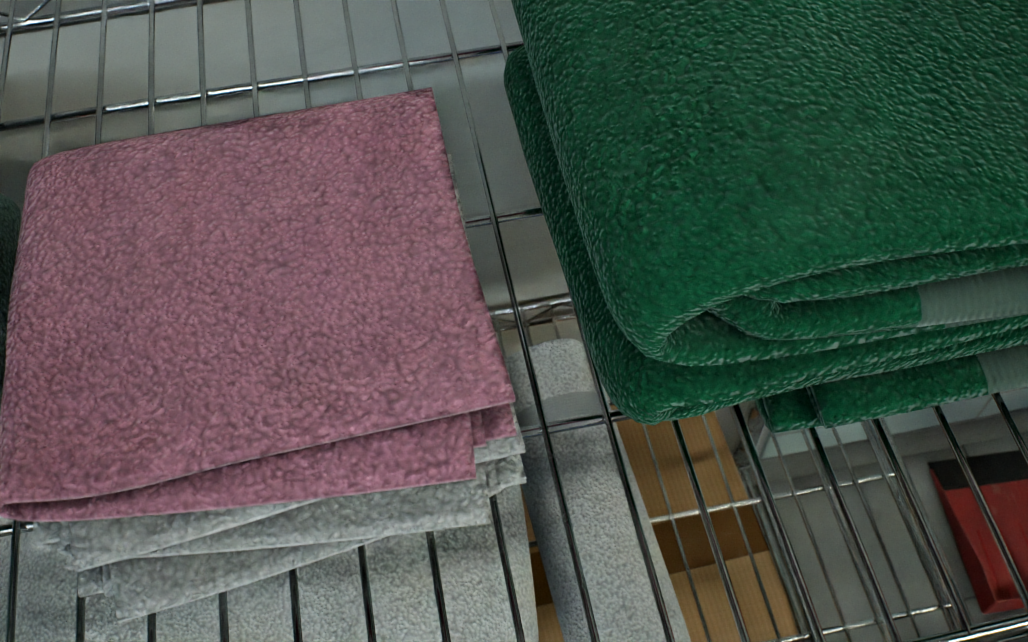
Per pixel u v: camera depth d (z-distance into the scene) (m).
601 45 0.395
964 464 0.382
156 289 0.348
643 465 0.980
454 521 0.345
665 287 0.337
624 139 0.369
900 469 0.382
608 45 0.394
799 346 0.352
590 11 0.406
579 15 0.407
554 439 0.748
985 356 0.386
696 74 0.371
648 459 0.983
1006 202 0.338
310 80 0.513
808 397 0.389
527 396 0.773
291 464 0.313
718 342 0.350
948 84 0.369
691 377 0.369
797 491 0.812
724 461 0.980
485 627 0.571
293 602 0.361
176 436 0.316
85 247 0.359
